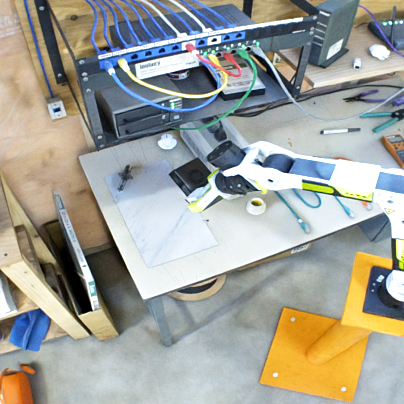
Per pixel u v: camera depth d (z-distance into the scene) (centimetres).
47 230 163.8
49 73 106.1
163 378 165.7
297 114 149.7
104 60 75.4
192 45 79.4
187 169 100.8
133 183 129.4
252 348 174.6
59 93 113.2
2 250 104.8
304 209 126.0
